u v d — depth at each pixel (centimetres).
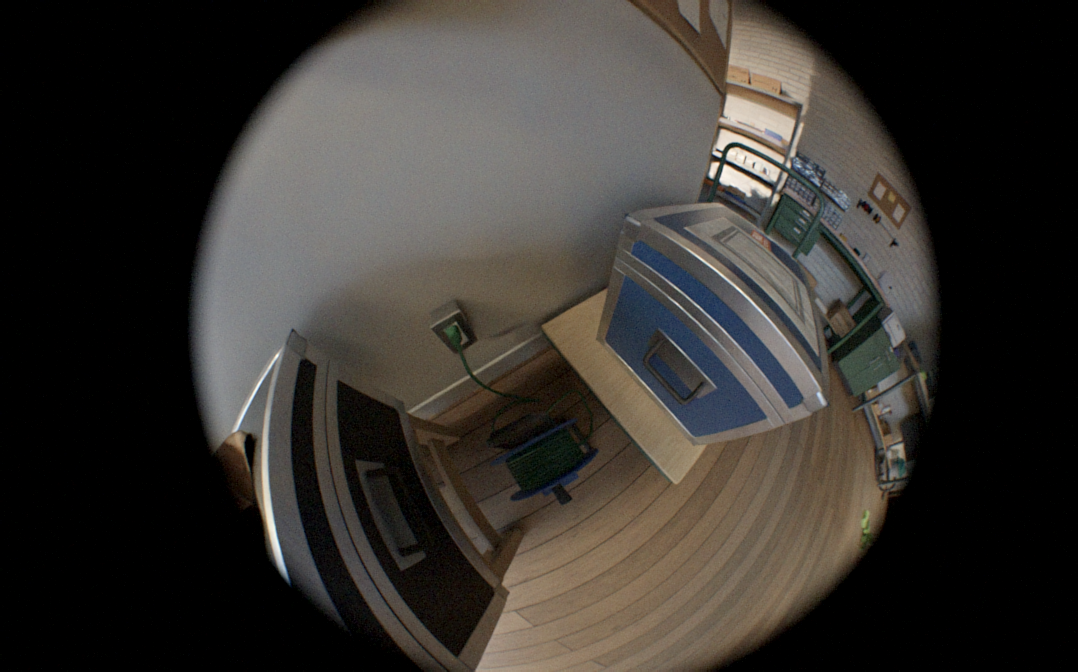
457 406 58.6
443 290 32.5
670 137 33.6
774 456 36.5
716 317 19.6
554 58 9.7
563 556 28.6
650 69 13.5
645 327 33.1
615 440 53.7
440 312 33.0
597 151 29.6
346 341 20.7
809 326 12.4
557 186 32.0
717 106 25.5
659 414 40.5
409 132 10.4
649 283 27.3
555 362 70.8
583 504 40.9
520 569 24.1
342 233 12.2
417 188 17.3
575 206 38.3
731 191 118.6
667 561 22.6
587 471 47.7
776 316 13.1
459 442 50.8
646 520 35.3
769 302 14.6
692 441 33.0
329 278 13.4
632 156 34.5
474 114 13.8
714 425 25.8
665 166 42.6
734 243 23.2
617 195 42.5
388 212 16.4
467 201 24.2
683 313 24.2
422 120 10.2
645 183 44.3
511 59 8.1
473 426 54.9
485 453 49.7
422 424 35.3
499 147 20.3
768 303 14.5
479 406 59.4
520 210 31.6
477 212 26.8
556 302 60.1
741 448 44.4
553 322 56.9
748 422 18.5
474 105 12.6
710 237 22.6
